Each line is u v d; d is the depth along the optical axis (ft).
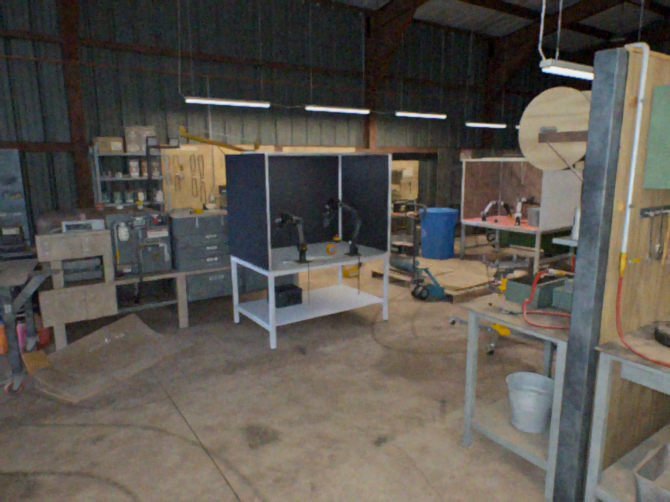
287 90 26.289
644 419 8.751
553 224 23.628
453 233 27.418
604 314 7.212
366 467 8.972
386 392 11.848
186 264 16.007
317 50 26.958
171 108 22.967
